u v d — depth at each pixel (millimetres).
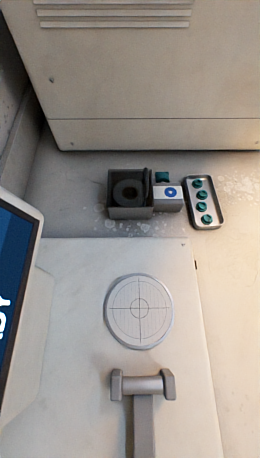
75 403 219
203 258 373
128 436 208
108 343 244
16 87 434
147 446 190
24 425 211
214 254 376
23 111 430
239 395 286
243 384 292
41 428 210
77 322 253
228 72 317
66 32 271
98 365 234
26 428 210
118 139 434
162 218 409
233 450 262
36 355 213
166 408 218
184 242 300
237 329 322
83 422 212
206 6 250
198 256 375
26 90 461
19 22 261
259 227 401
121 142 442
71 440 206
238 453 261
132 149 462
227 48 289
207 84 333
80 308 261
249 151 489
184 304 263
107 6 249
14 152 393
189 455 202
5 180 364
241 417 276
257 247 382
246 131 419
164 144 448
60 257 290
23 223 153
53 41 280
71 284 274
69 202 425
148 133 421
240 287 351
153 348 242
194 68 312
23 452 202
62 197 430
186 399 221
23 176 427
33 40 278
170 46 286
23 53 292
